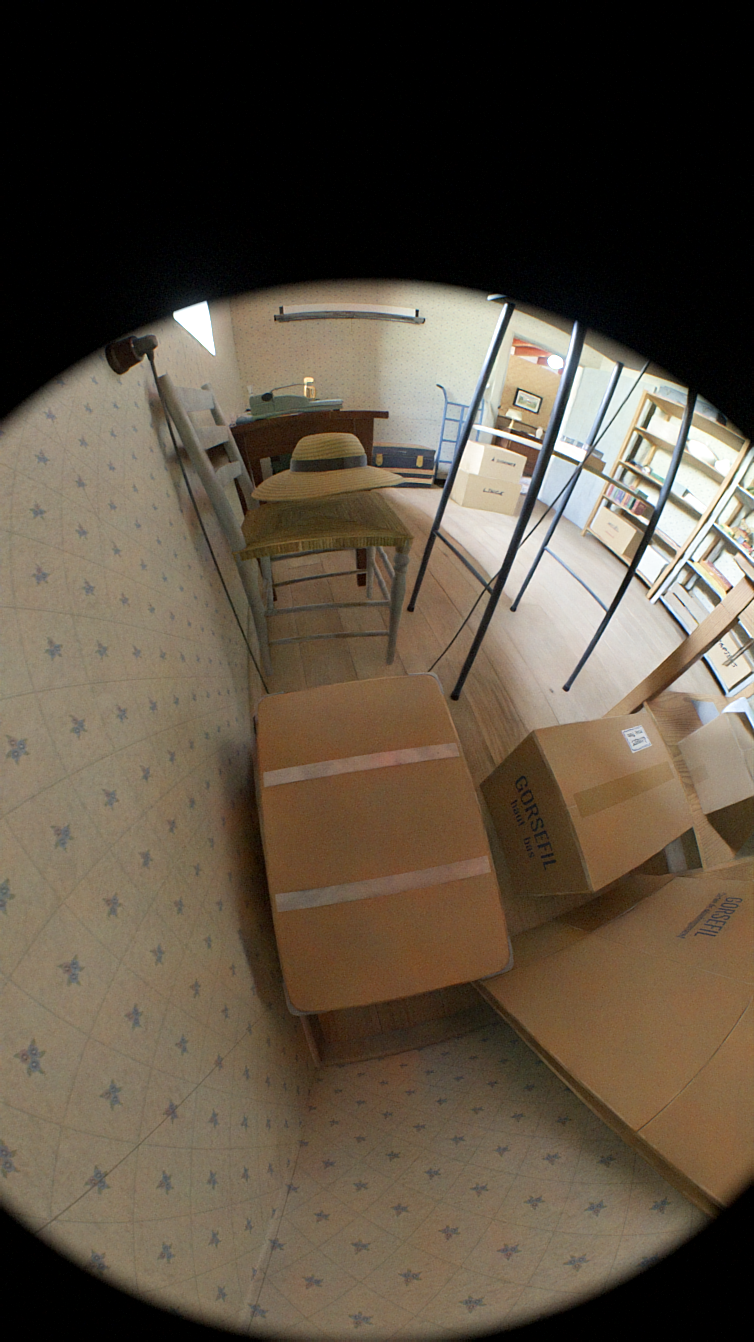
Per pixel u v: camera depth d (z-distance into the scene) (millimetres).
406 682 480
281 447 397
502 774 652
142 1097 109
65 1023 86
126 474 120
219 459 442
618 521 1079
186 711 364
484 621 586
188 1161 99
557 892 525
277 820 414
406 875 394
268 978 450
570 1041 264
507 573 455
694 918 346
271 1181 160
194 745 380
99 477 85
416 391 707
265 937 501
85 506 91
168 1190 61
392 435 1201
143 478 155
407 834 410
